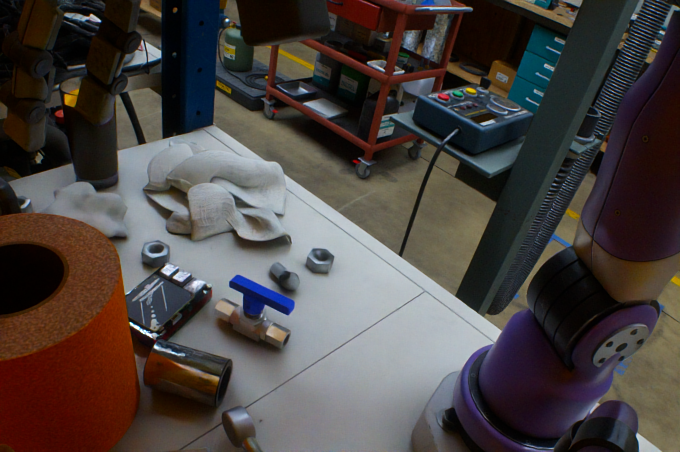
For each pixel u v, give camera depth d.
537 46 3.182
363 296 0.626
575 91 0.829
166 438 0.438
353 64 2.410
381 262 0.682
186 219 0.629
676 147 0.230
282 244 0.668
